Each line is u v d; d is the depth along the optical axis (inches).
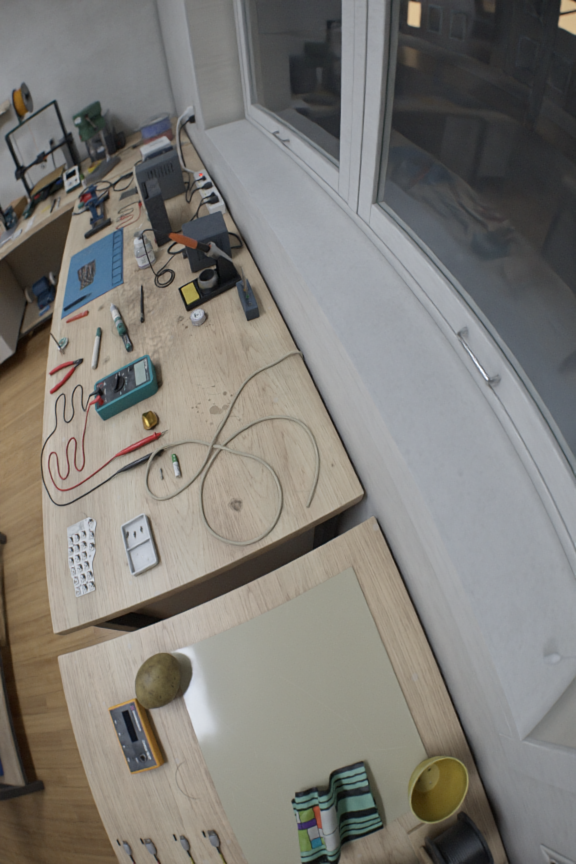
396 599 20.29
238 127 38.53
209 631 20.15
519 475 15.10
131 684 18.43
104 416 27.45
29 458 63.52
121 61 52.42
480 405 17.11
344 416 24.12
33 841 24.99
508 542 13.70
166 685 16.65
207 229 33.48
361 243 23.78
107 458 26.18
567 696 9.23
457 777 13.05
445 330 19.14
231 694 18.18
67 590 21.29
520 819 9.20
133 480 25.18
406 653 18.66
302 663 18.90
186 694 18.17
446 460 15.88
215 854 12.89
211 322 31.94
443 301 18.48
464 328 17.15
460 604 13.65
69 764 35.83
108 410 27.21
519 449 15.39
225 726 17.23
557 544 13.19
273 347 29.98
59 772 34.66
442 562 14.64
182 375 29.34
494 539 13.87
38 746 36.31
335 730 16.82
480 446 16.04
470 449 16.02
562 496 12.74
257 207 27.02
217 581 34.22
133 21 45.66
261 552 23.27
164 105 67.09
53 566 22.11
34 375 74.90
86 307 35.42
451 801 12.17
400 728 16.41
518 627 11.85
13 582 50.75
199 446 26.15
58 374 31.04
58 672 43.67
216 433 26.18
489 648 11.71
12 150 45.77
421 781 14.37
